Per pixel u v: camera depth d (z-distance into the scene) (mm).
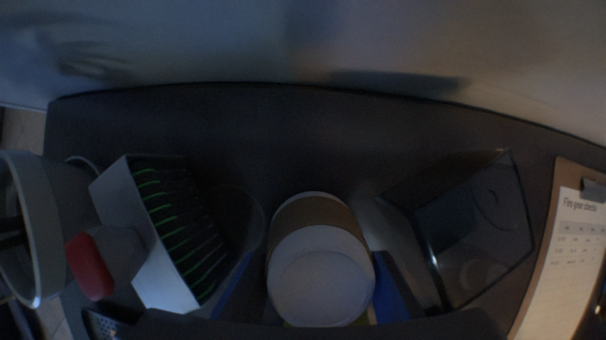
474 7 69
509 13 63
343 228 108
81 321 215
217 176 199
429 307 198
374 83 186
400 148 194
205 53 143
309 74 181
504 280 195
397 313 69
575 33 52
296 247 92
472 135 191
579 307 187
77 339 218
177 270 117
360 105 194
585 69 70
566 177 185
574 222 185
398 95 209
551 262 188
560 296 189
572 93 102
